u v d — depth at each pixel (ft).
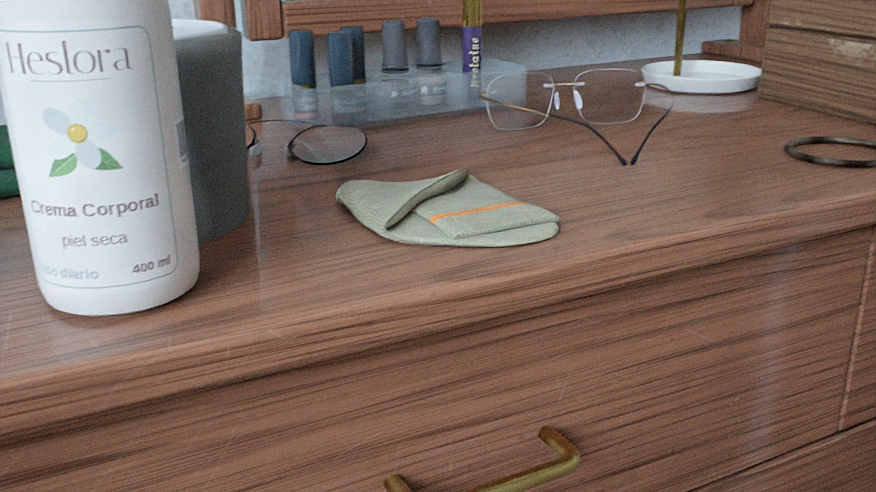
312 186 1.716
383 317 1.204
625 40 3.261
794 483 1.926
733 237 1.494
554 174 1.776
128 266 1.118
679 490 1.736
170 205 1.140
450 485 1.437
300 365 1.172
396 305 1.210
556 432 1.478
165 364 1.072
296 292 1.223
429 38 2.294
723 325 1.641
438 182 1.561
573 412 1.522
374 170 1.821
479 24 2.381
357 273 1.287
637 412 1.602
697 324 1.605
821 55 2.270
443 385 1.364
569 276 1.343
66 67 1.016
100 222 1.088
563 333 1.451
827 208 1.593
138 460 1.156
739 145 1.984
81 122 1.042
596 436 1.570
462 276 1.271
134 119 1.070
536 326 1.418
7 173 1.679
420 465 1.393
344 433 1.302
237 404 1.201
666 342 1.580
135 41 1.047
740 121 2.218
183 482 1.199
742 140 2.028
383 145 2.025
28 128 1.053
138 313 1.163
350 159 1.872
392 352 1.298
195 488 1.211
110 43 1.026
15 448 1.073
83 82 1.027
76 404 1.035
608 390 1.547
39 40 1.005
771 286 1.673
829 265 1.739
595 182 1.718
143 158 1.091
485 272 1.286
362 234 1.448
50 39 1.005
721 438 1.748
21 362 1.036
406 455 1.373
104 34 1.020
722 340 1.653
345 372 1.269
